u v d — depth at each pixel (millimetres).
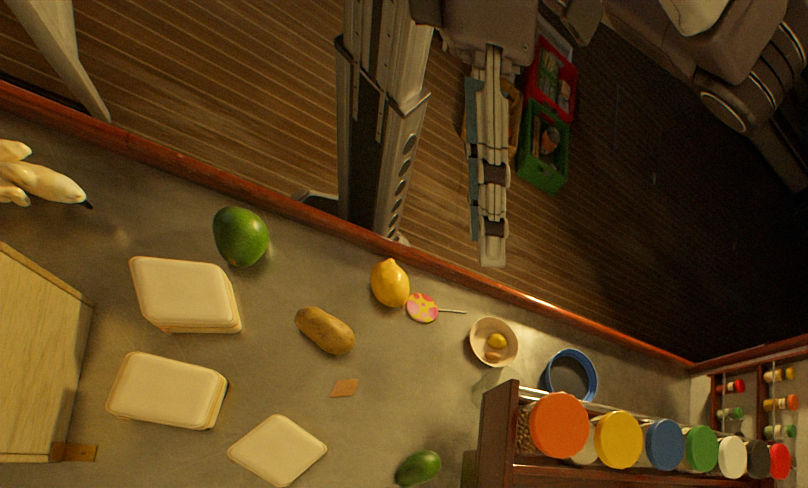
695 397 1353
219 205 588
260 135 1320
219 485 573
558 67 1995
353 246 704
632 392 1178
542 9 2160
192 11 1225
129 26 1135
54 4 894
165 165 538
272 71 1351
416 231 1646
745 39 300
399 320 749
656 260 2723
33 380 422
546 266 2088
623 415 552
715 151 3342
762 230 3877
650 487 805
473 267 1809
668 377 1299
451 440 804
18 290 390
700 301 3067
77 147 502
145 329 533
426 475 709
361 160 953
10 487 456
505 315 903
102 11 1102
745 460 777
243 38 1304
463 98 1819
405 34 652
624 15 365
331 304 677
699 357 3017
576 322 1003
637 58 2697
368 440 704
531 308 933
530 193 2044
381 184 999
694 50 313
